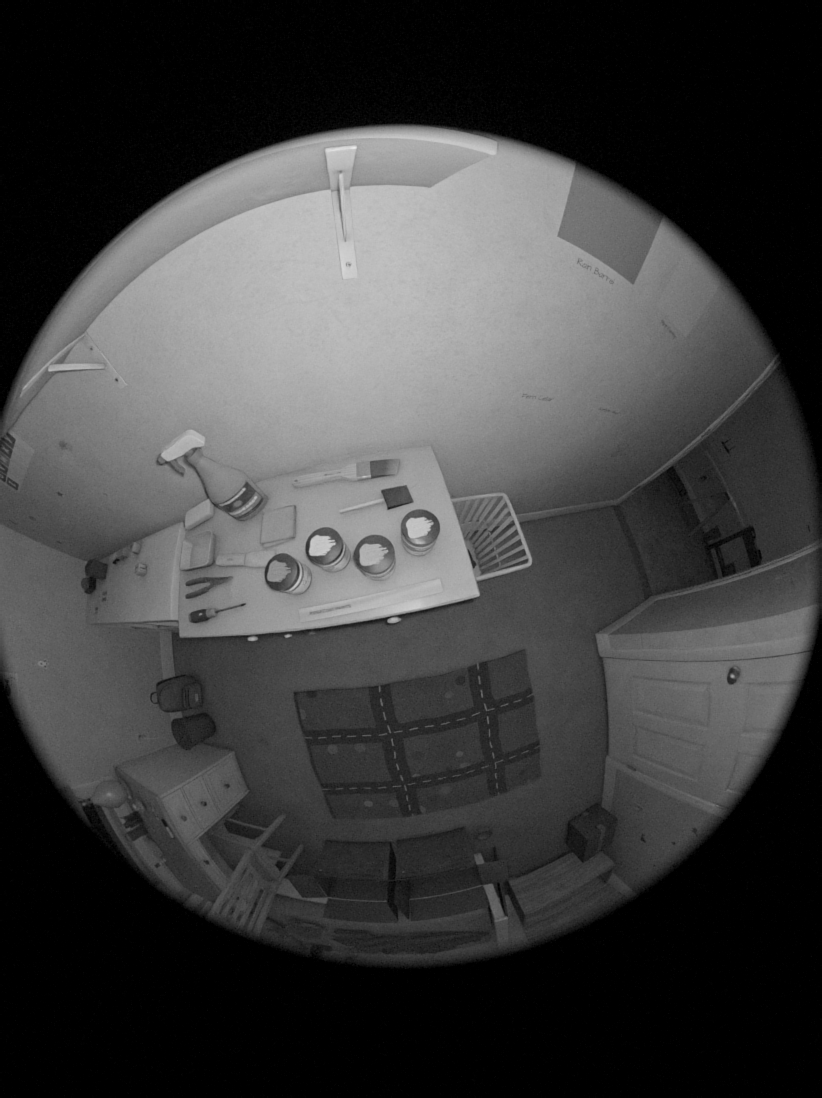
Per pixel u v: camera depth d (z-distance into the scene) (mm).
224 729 876
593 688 975
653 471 921
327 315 222
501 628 1148
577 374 357
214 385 258
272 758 844
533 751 857
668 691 481
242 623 403
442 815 726
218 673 1012
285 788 765
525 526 1362
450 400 447
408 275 178
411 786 817
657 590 1175
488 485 867
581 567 1263
